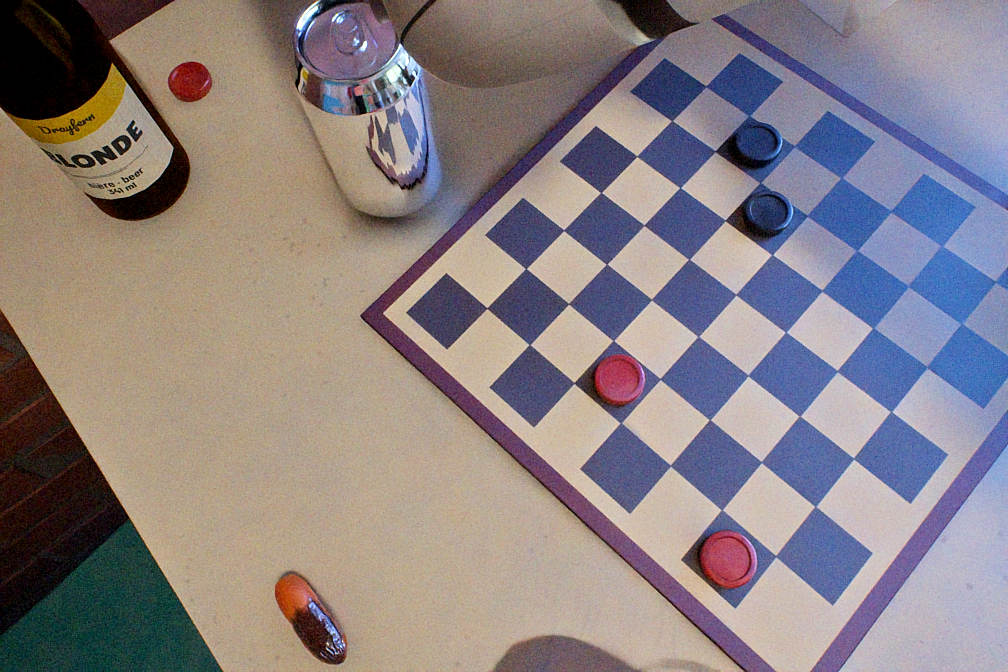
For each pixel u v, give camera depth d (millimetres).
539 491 444
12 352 800
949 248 477
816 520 427
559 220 498
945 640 408
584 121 522
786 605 413
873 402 447
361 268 498
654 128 517
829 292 472
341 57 404
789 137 509
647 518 432
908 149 502
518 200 504
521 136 526
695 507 432
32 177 534
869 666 405
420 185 481
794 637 408
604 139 516
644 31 92
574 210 499
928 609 413
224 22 571
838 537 423
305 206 516
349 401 468
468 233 498
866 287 471
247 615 429
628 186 503
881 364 455
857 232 484
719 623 412
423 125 444
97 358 486
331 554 438
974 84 521
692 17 86
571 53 92
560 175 509
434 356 470
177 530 447
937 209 487
